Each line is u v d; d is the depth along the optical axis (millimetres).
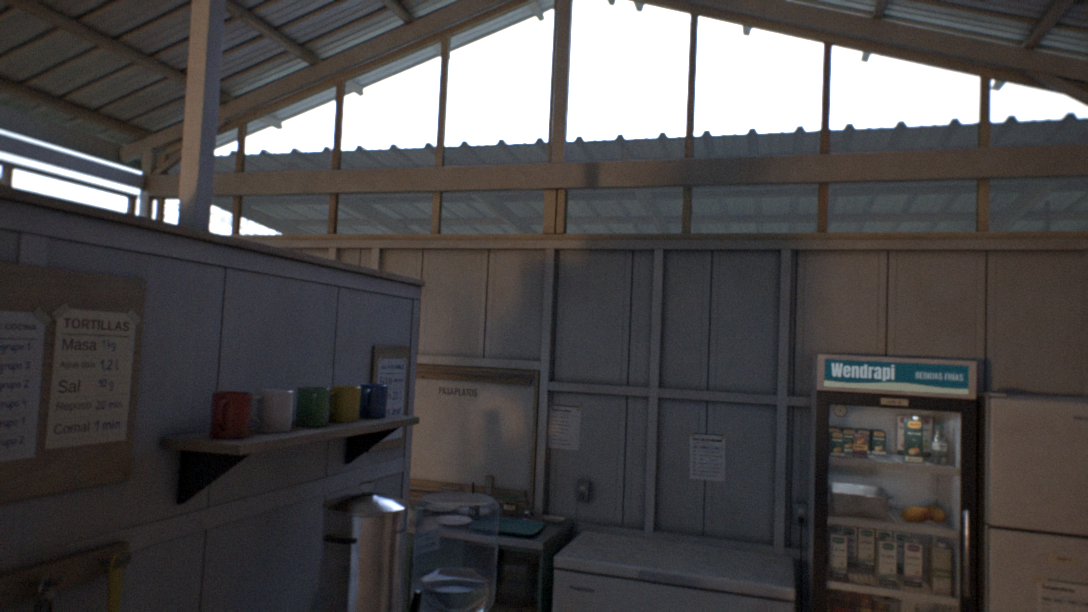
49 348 1342
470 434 4592
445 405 4654
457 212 6349
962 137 4075
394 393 2535
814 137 4211
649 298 4278
